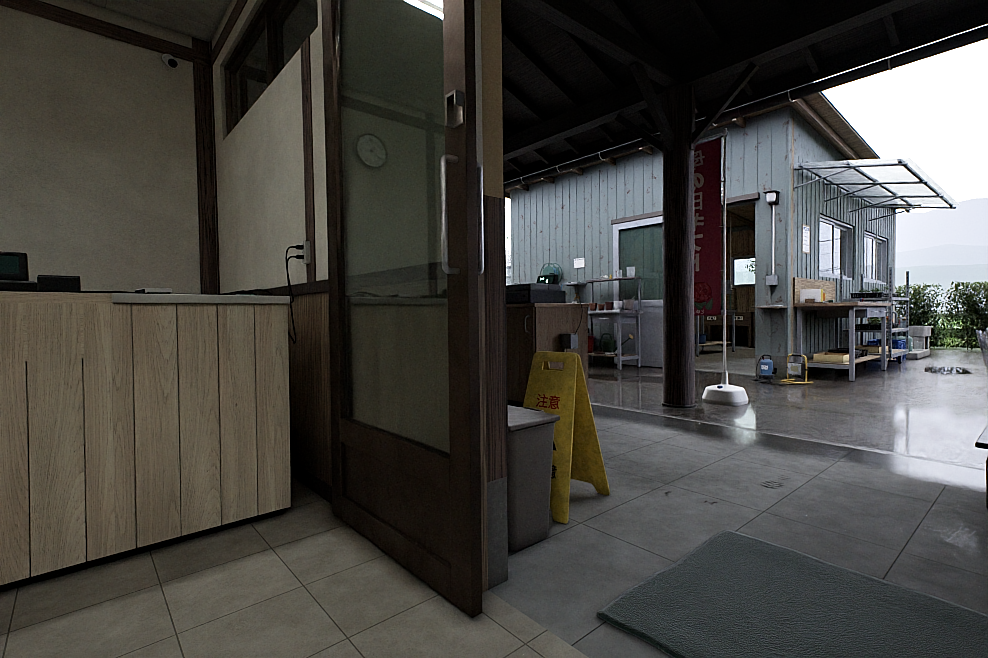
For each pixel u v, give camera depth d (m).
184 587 1.397
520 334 3.726
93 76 3.033
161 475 1.615
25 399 1.407
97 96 3.045
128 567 1.517
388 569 1.468
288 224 2.321
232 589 1.380
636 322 6.715
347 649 1.125
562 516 1.772
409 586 1.376
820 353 5.695
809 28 3.181
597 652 1.104
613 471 2.341
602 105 4.408
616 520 1.792
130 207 3.149
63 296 1.456
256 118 2.666
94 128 3.035
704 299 4.227
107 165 3.075
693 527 1.730
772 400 4.160
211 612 1.277
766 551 1.539
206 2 3.003
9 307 1.385
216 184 3.432
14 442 1.394
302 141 2.152
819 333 6.189
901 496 2.015
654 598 1.290
